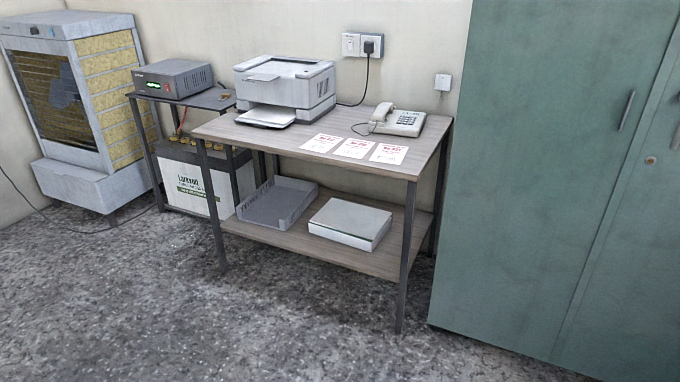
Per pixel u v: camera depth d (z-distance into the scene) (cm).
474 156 121.1
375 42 164.5
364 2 163.8
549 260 126.2
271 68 168.3
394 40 165.6
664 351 123.9
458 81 162.3
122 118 220.1
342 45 171.0
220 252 189.7
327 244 172.5
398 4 158.6
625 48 94.1
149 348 159.7
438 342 160.3
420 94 171.3
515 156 116.0
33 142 235.3
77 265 202.6
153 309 177.1
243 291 185.7
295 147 145.7
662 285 115.1
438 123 163.6
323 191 210.2
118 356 156.8
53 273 197.8
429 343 160.0
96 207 223.2
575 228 118.2
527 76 105.4
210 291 185.9
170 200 239.2
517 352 147.9
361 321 169.8
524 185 118.8
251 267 199.6
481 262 136.9
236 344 160.8
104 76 205.9
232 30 195.9
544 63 102.4
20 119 226.7
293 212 183.7
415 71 167.7
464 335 163.0
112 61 208.1
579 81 101.0
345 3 167.1
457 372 148.9
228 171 207.3
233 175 201.8
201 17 200.0
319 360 154.0
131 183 233.0
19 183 233.0
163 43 217.8
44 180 233.9
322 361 153.6
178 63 206.8
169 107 238.0
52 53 193.6
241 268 199.1
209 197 174.9
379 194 203.3
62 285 190.6
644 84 95.7
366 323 168.9
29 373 150.9
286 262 202.4
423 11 156.0
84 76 196.7
